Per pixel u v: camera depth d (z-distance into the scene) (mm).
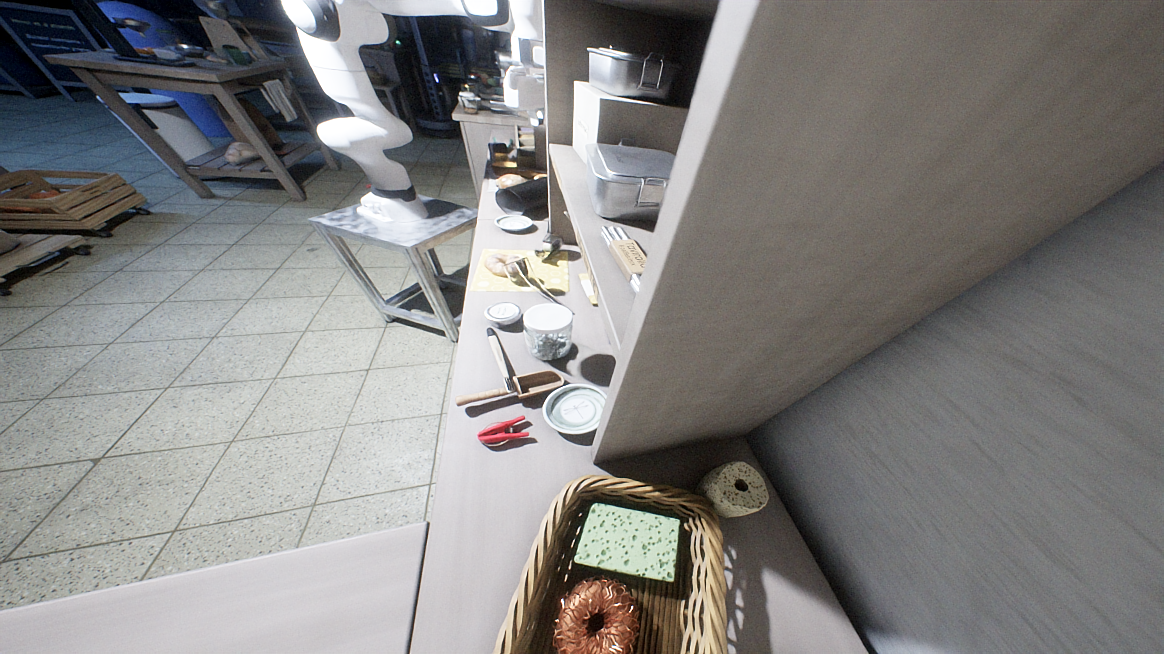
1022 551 236
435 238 1158
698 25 511
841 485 379
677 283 153
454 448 437
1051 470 219
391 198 1112
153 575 833
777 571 381
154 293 1533
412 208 1173
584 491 393
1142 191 177
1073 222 200
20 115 2827
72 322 1355
